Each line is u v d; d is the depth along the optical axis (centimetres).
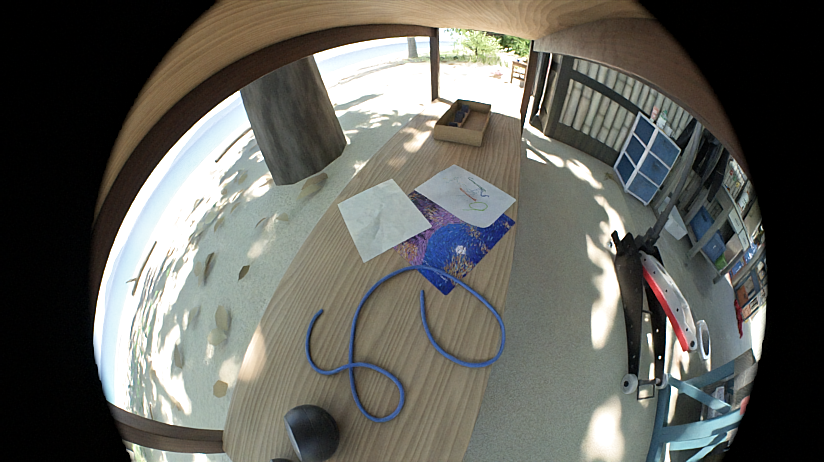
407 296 49.6
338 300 49.6
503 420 53.9
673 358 50.8
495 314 46.1
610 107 83.4
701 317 55.0
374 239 57.6
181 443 13.8
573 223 88.7
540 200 95.7
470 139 78.9
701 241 61.3
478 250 54.8
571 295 71.4
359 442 34.8
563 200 96.5
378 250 55.9
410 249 55.5
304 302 49.6
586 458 42.7
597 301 69.5
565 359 60.7
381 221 60.6
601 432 46.1
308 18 12.6
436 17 36.0
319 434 27.7
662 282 46.6
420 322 46.7
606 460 39.9
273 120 76.1
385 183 69.3
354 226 60.4
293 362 42.4
